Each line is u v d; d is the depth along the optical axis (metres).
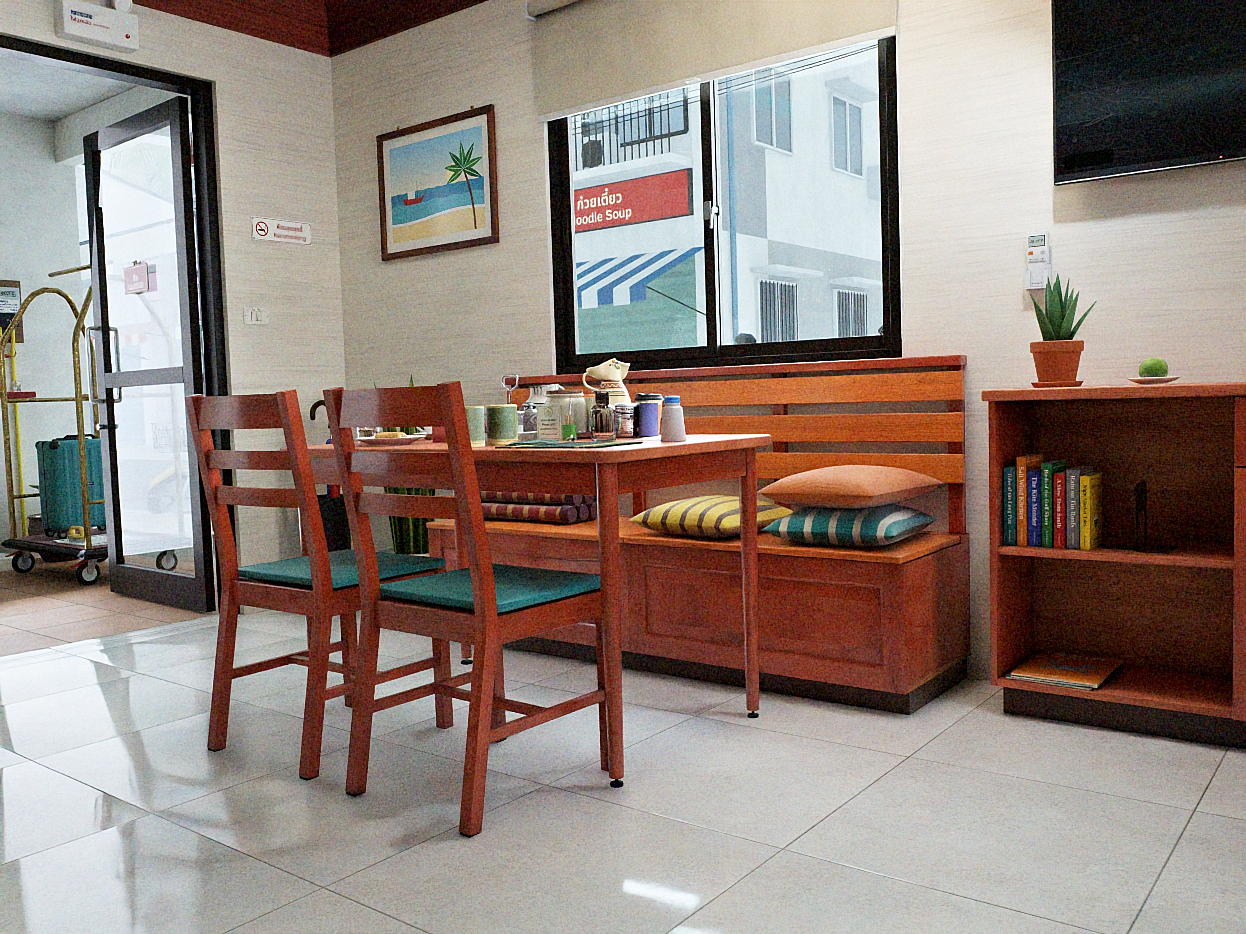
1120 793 2.186
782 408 3.382
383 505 2.225
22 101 5.936
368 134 4.578
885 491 2.793
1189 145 2.572
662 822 2.123
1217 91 2.527
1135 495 2.549
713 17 3.452
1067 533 2.644
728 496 3.288
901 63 3.092
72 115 6.215
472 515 2.067
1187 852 1.899
